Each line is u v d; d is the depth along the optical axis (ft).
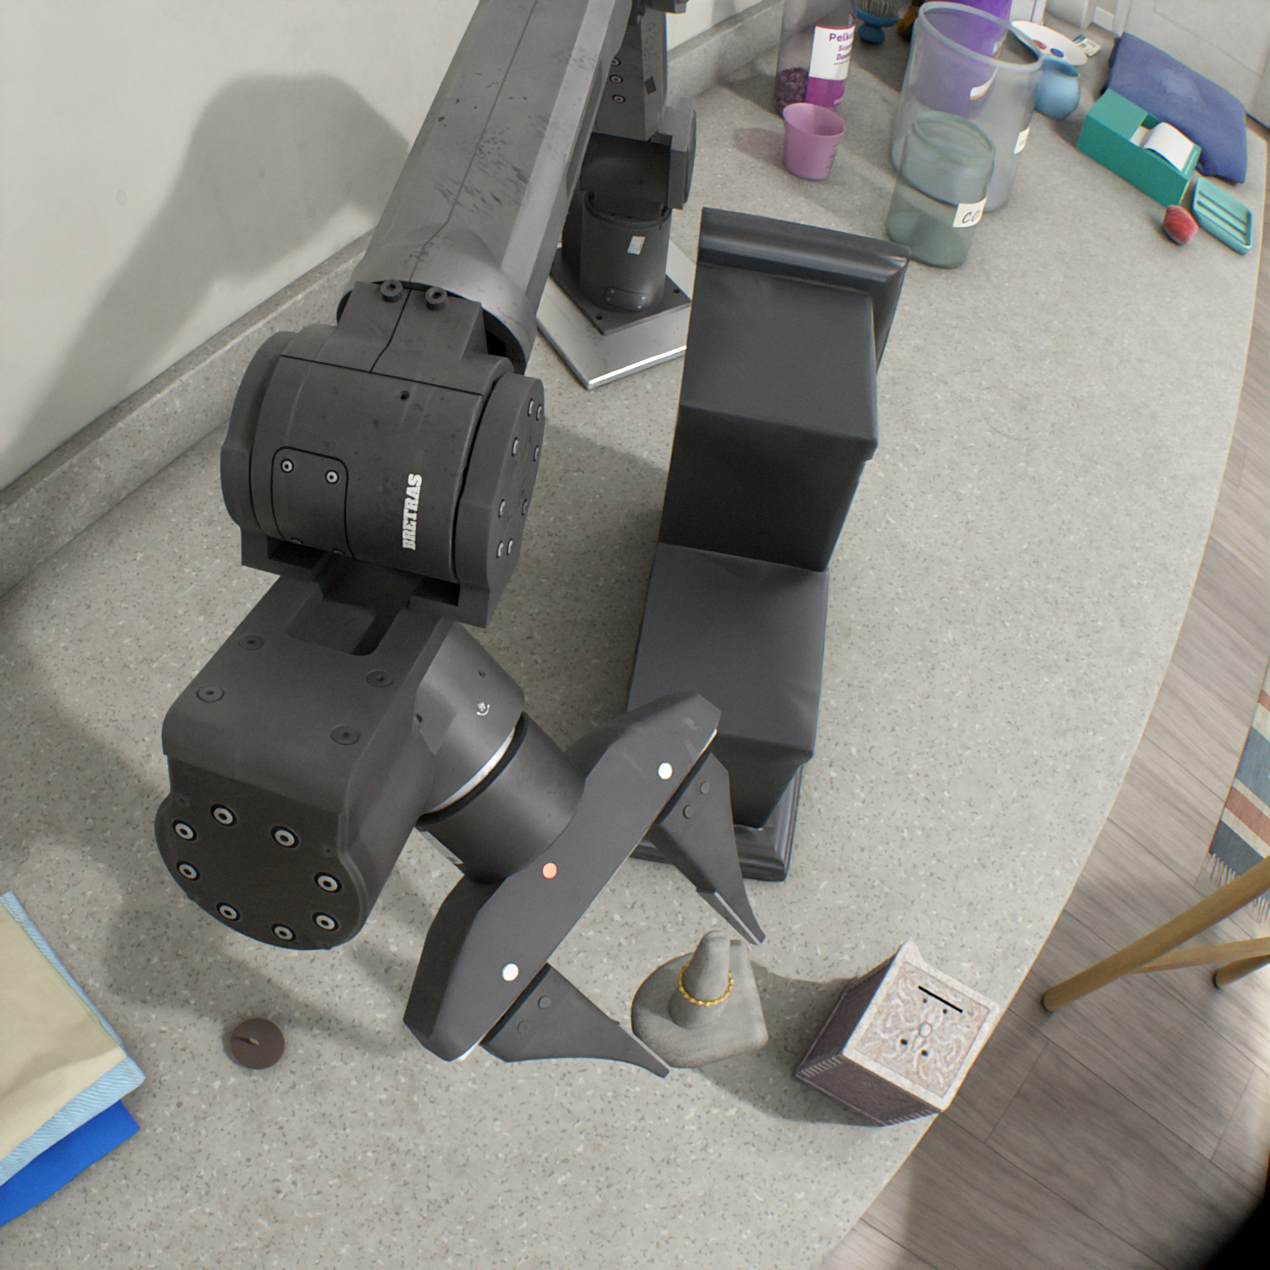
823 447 1.323
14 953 1.620
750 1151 1.328
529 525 2.113
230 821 0.781
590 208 2.250
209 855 0.816
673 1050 1.090
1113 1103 3.329
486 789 0.976
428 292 0.853
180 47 1.749
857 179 2.777
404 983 1.581
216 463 2.293
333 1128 1.436
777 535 1.499
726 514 1.500
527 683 1.899
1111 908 3.973
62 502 2.112
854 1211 1.223
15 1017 1.513
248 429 0.844
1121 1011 3.620
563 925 1.010
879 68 3.224
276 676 0.808
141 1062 1.521
